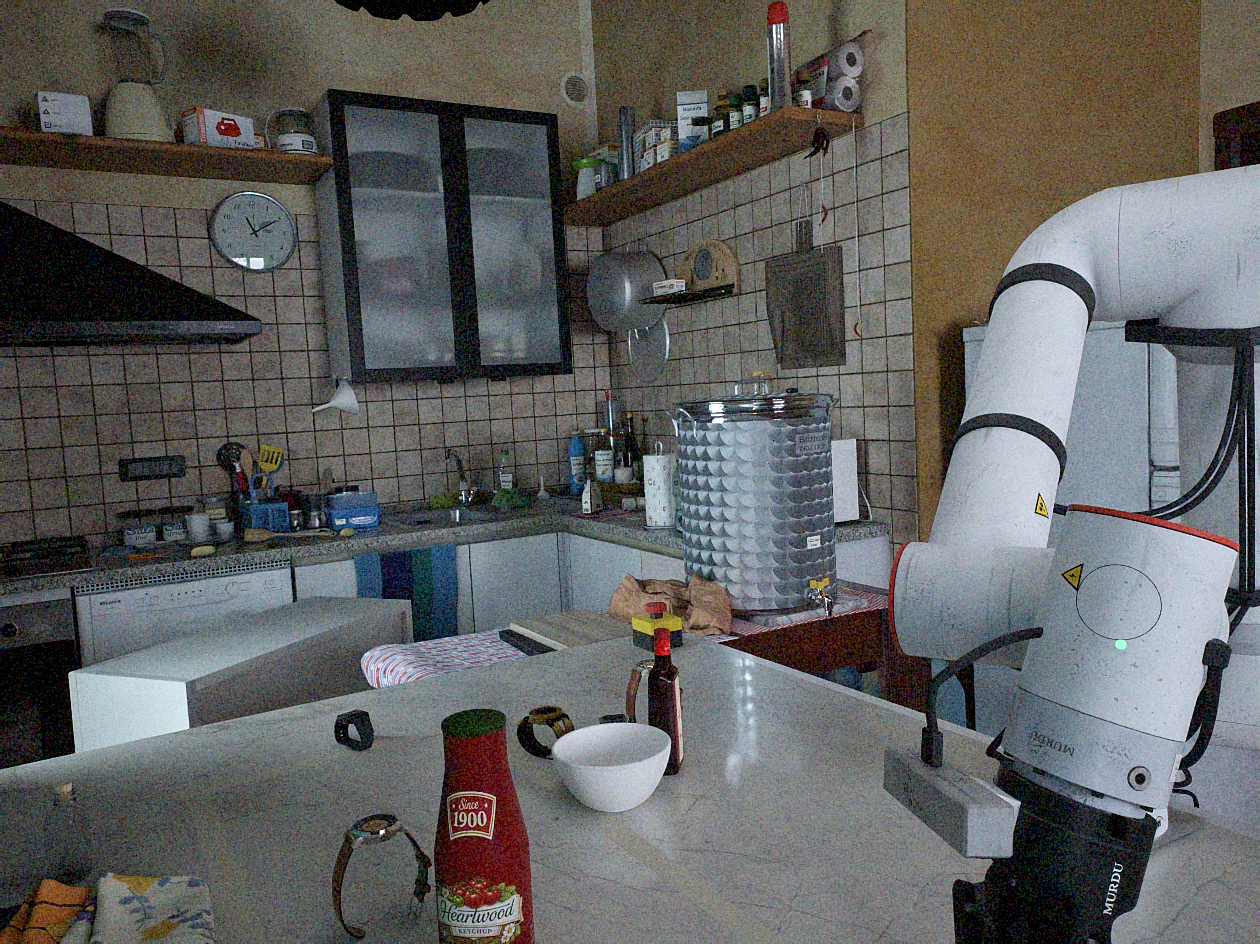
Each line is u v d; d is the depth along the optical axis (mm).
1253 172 764
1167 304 805
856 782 1129
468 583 3409
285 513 3328
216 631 2432
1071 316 782
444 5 2463
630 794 1057
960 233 2830
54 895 898
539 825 1061
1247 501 805
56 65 3279
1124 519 479
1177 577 467
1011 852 451
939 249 2791
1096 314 841
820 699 1426
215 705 2078
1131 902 474
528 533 3568
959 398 2860
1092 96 3089
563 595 3598
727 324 3539
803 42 3067
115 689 2073
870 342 2907
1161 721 467
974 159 2844
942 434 2831
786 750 1236
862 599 2281
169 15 3437
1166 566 468
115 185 3374
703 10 3518
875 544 2882
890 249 2804
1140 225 789
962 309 2849
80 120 3038
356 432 3806
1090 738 470
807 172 3089
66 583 2788
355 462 3809
